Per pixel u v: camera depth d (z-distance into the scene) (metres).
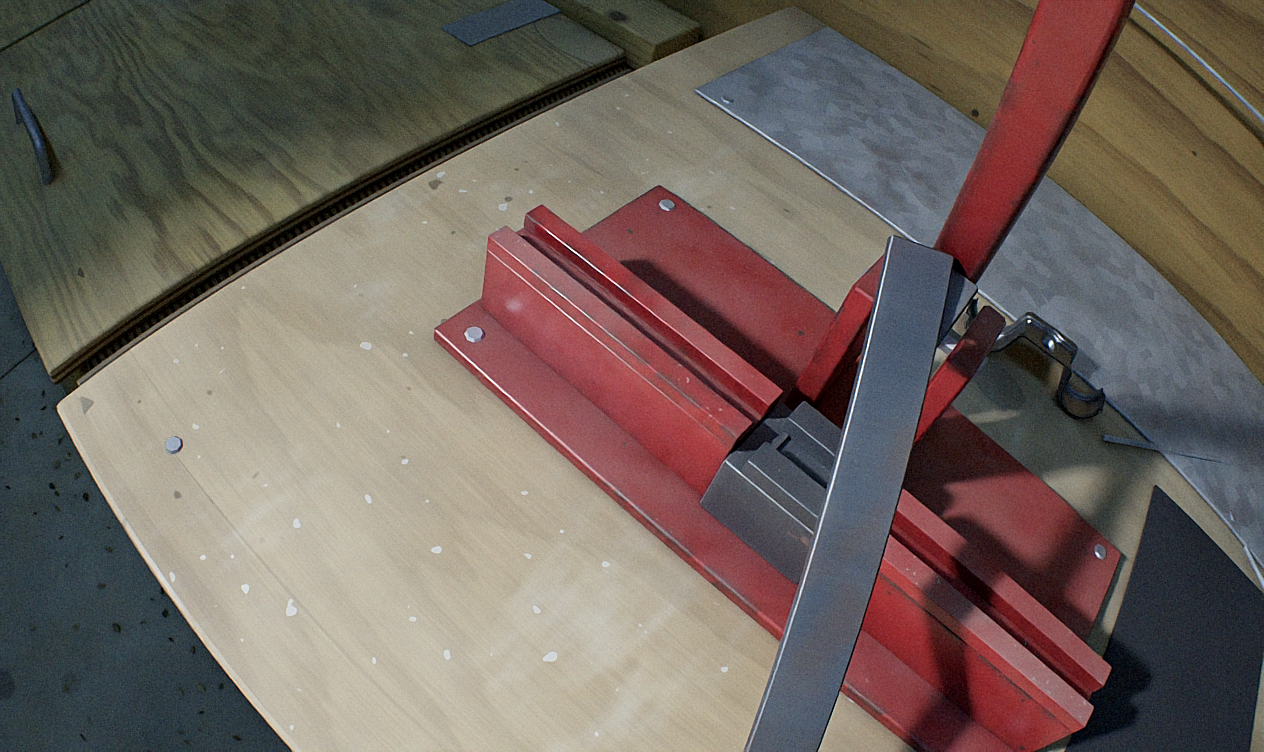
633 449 0.341
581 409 0.347
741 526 0.319
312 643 0.272
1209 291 0.513
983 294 0.458
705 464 0.319
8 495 1.090
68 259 0.446
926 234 0.478
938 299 0.235
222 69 0.588
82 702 0.935
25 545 1.052
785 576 0.317
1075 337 0.455
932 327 0.234
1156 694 0.313
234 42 0.613
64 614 1.011
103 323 0.425
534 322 0.346
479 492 0.324
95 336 0.420
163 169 0.509
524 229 0.352
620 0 0.715
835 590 0.227
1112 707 0.307
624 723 0.279
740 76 0.542
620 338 0.315
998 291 0.462
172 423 0.311
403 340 0.360
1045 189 0.551
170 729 0.965
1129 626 0.336
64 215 0.467
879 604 0.293
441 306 0.376
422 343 0.361
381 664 0.274
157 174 0.505
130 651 1.018
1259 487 0.419
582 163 0.456
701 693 0.291
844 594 0.227
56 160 0.497
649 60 0.691
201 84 0.572
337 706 0.261
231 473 0.304
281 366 0.339
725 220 0.450
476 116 0.599
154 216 0.482
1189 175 0.481
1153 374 0.454
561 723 0.275
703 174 0.471
